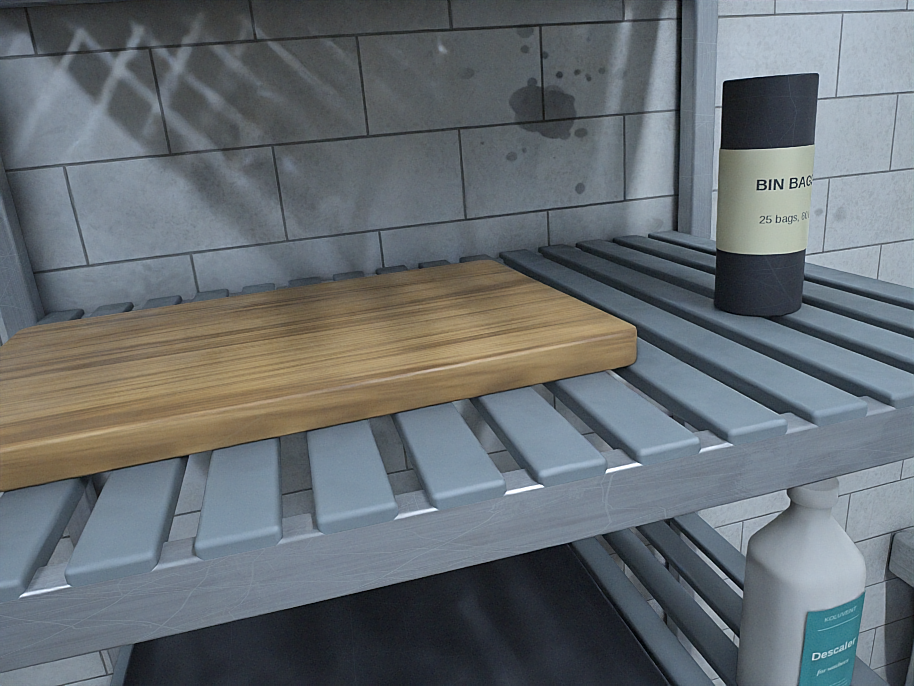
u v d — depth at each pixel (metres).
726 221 0.466
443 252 0.764
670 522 0.960
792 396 0.341
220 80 0.655
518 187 0.765
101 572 0.251
